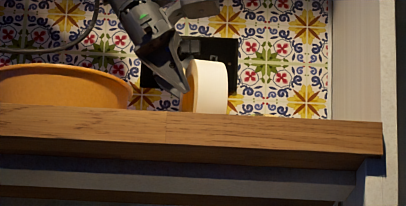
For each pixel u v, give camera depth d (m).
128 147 1.151
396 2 1.593
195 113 1.144
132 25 1.381
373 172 1.144
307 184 1.203
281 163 1.188
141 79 1.552
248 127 1.141
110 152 1.174
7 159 1.197
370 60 1.250
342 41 1.484
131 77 1.560
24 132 1.131
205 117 1.143
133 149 1.158
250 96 1.556
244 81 1.563
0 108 1.138
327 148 1.136
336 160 1.166
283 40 1.586
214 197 1.363
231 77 1.558
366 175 1.142
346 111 1.415
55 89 1.202
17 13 1.586
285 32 1.591
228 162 1.193
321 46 1.585
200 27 1.589
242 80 1.564
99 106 1.222
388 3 1.208
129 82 1.557
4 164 1.195
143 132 1.135
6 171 1.204
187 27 1.588
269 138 1.137
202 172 1.199
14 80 1.213
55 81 1.203
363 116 1.279
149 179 1.212
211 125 1.140
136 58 1.569
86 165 1.197
